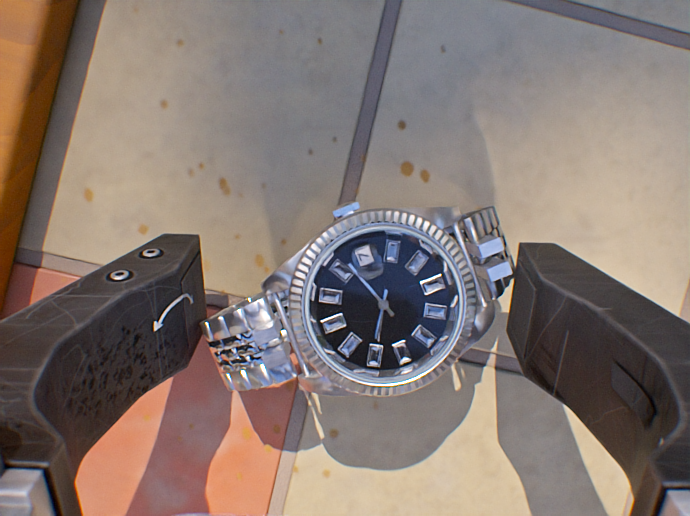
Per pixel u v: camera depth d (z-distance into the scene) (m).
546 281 0.125
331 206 0.168
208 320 0.136
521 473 0.177
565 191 0.170
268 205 0.167
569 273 0.129
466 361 0.174
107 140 0.164
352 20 0.164
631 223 0.172
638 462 0.104
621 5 0.166
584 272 0.129
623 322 0.110
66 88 0.162
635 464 0.105
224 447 0.173
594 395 0.117
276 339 0.132
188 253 0.136
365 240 0.124
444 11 0.164
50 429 0.081
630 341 0.106
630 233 0.172
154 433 0.171
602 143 0.169
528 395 0.175
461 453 0.176
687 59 0.168
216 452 0.173
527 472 0.177
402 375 0.125
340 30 0.164
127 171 0.165
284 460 0.175
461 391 0.174
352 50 0.164
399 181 0.168
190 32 0.162
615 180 0.171
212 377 0.171
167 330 0.130
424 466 0.176
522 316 0.138
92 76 0.162
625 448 0.109
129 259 0.132
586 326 0.118
